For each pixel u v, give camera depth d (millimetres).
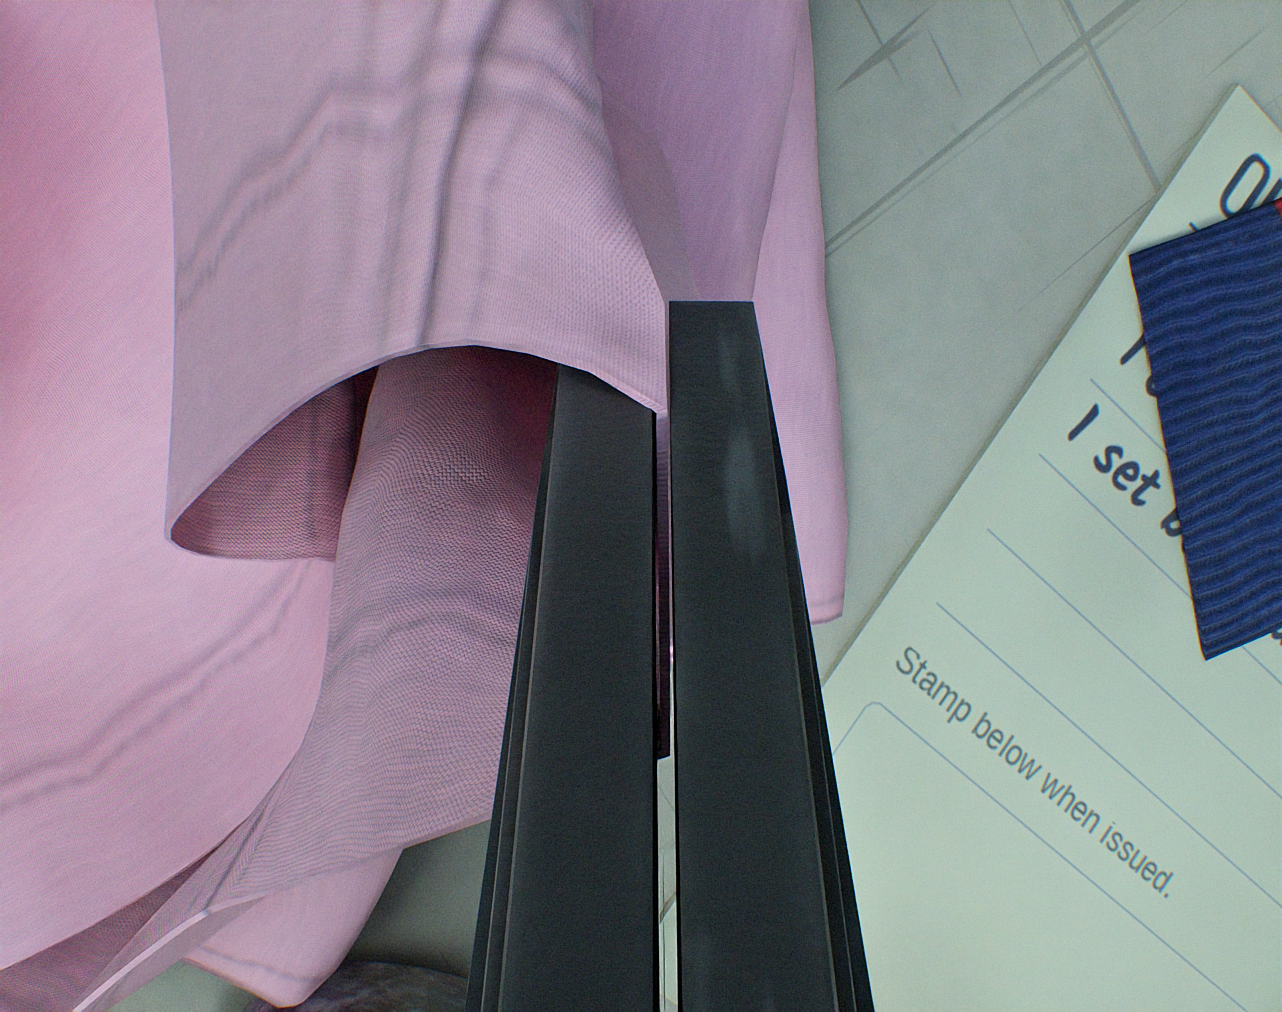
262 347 144
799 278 277
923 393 301
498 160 116
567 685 79
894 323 297
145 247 236
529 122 116
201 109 165
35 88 223
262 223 147
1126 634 318
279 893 263
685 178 256
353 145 132
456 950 294
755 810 71
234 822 232
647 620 83
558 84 118
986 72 294
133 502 240
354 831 138
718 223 259
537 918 67
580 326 106
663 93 253
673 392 102
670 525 119
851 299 294
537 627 83
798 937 65
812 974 64
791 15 252
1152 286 305
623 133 226
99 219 233
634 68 252
